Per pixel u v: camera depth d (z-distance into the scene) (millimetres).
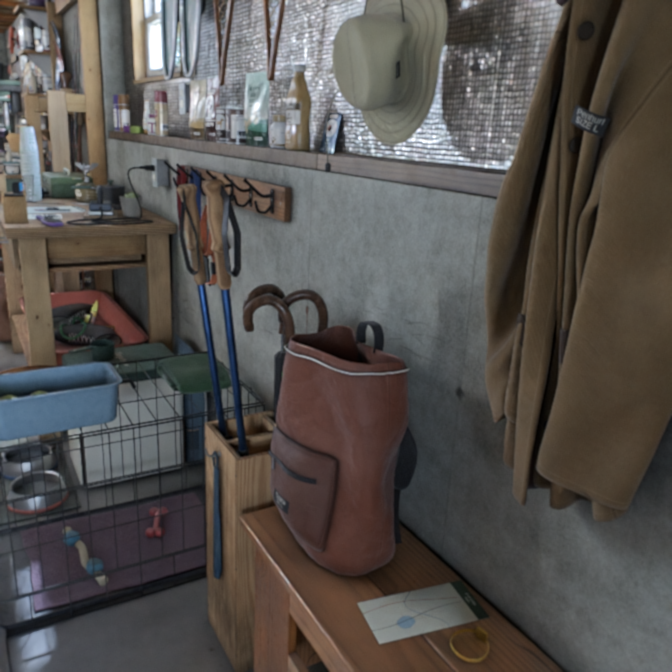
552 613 1045
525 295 900
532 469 968
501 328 1025
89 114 3528
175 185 2342
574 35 747
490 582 1170
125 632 1668
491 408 1029
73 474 2396
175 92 2790
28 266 2382
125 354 2412
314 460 1168
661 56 724
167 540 2021
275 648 1320
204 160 2238
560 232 837
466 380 1164
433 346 1237
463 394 1176
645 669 902
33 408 1527
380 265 1363
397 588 1180
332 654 1086
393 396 1111
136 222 2531
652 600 880
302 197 1636
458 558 1244
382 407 1101
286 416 1222
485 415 1131
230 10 1949
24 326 3304
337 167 1494
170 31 2497
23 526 2042
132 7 3211
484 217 1078
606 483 837
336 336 1335
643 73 733
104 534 2031
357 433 1100
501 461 1109
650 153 736
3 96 6511
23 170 3025
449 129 1295
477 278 1109
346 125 1626
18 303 3513
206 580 1873
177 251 2643
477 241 1099
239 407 1392
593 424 831
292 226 1703
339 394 1112
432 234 1201
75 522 2082
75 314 3292
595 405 822
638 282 761
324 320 1500
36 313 2443
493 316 1014
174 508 2193
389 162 1315
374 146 1530
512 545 1108
